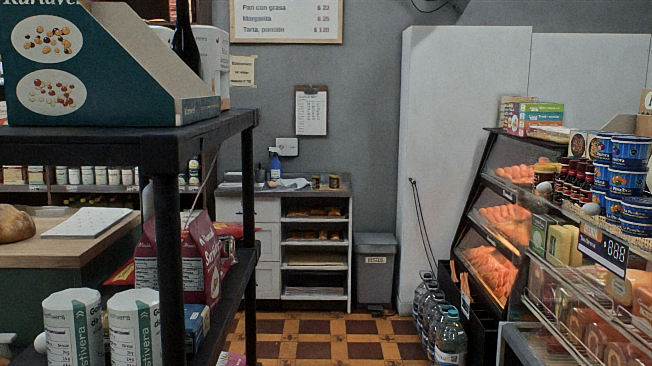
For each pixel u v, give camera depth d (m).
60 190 3.338
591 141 1.979
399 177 3.601
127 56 0.872
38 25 0.863
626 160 1.475
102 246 1.433
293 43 3.531
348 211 3.498
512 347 2.155
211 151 3.507
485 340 2.385
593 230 1.560
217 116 1.214
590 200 1.708
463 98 3.231
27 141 0.746
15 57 0.873
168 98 0.884
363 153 3.663
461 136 3.273
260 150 3.662
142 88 0.881
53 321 0.857
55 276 1.311
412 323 3.371
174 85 1.221
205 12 3.301
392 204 3.728
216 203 3.375
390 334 3.220
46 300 0.880
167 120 0.890
